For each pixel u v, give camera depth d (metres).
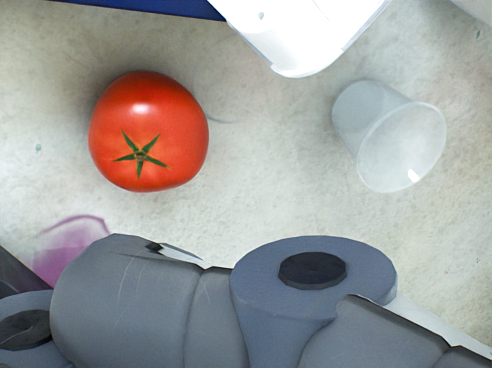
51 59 0.422
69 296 0.084
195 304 0.079
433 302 0.679
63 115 0.442
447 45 0.529
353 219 0.583
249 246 0.555
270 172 0.526
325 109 0.516
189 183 0.504
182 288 0.080
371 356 0.067
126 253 0.085
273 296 0.075
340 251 0.082
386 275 0.077
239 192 0.525
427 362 0.065
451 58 0.537
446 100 0.556
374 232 0.600
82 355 0.083
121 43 0.433
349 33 0.296
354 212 0.580
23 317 0.093
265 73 0.482
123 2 0.343
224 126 0.491
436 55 0.530
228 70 0.470
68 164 0.460
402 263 0.634
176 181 0.425
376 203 0.584
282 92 0.495
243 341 0.077
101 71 0.437
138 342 0.080
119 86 0.414
